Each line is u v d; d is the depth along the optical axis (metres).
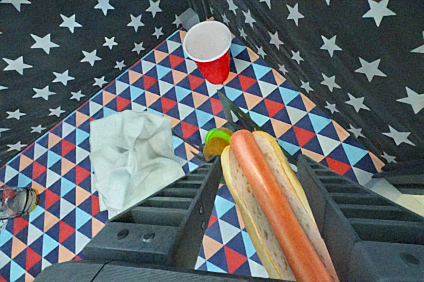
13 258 0.435
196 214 0.090
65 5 0.347
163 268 0.055
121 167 0.404
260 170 0.128
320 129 0.406
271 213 0.122
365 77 0.272
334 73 0.313
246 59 0.479
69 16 0.362
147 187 0.428
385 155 0.351
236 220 0.384
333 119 0.404
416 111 0.247
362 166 0.374
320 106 0.410
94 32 0.408
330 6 0.242
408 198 1.046
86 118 0.507
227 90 0.464
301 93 0.433
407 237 0.070
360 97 0.304
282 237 0.118
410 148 0.295
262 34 0.400
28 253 0.432
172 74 0.501
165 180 0.417
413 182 0.284
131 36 0.467
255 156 0.131
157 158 0.404
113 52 0.467
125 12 0.418
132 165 0.420
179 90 0.485
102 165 0.459
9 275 0.426
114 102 0.506
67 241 0.426
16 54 0.354
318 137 0.402
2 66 0.354
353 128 0.371
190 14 0.500
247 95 0.452
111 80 0.522
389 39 0.215
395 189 0.325
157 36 0.513
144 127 0.445
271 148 0.134
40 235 0.439
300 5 0.277
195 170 0.128
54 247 0.427
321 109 0.415
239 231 0.377
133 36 0.470
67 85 0.455
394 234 0.070
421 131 0.261
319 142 0.399
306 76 0.378
